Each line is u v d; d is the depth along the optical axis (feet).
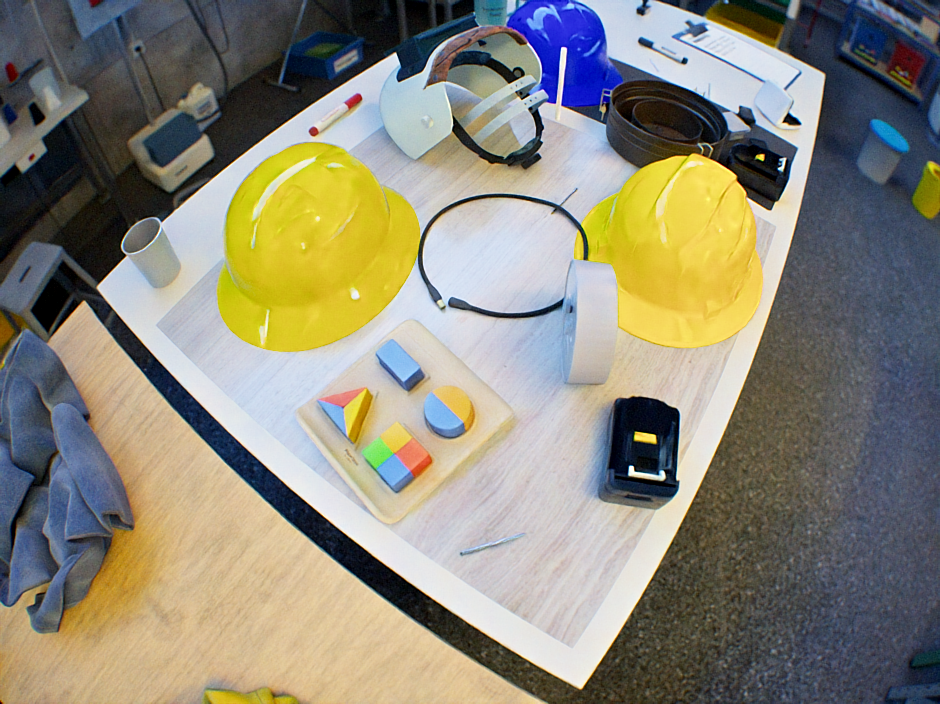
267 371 2.008
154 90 7.170
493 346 2.056
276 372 2.005
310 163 1.880
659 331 2.052
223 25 7.326
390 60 3.338
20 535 1.347
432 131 2.392
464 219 2.423
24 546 1.326
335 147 2.028
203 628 1.463
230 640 1.450
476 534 1.674
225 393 1.955
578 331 1.635
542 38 2.770
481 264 2.275
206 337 2.100
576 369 1.703
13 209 5.722
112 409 1.912
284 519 1.697
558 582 1.581
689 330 2.044
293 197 1.821
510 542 1.658
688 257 1.856
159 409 1.917
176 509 1.695
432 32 2.213
